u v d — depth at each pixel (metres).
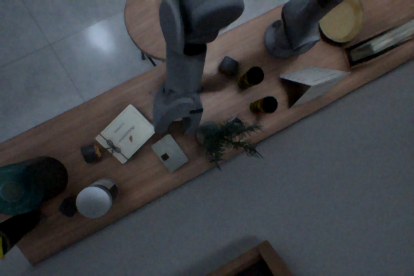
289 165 0.409
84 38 1.448
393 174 0.251
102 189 0.527
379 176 0.259
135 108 0.580
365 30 0.671
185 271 0.270
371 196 0.236
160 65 0.598
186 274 0.264
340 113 0.546
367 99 0.546
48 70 1.436
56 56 1.435
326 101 0.675
